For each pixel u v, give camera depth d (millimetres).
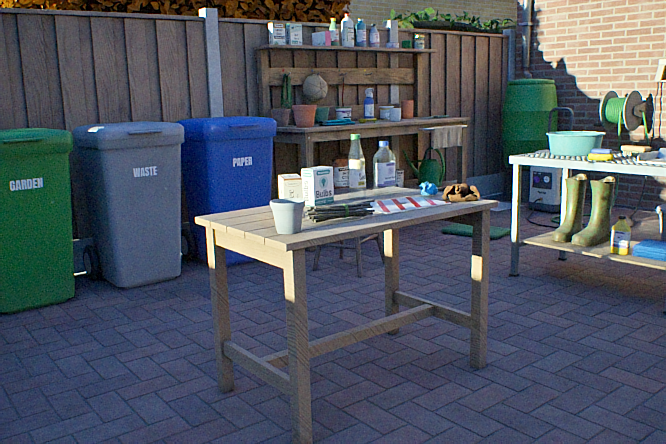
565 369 2240
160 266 3437
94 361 2431
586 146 3158
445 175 5627
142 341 2625
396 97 5078
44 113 3461
